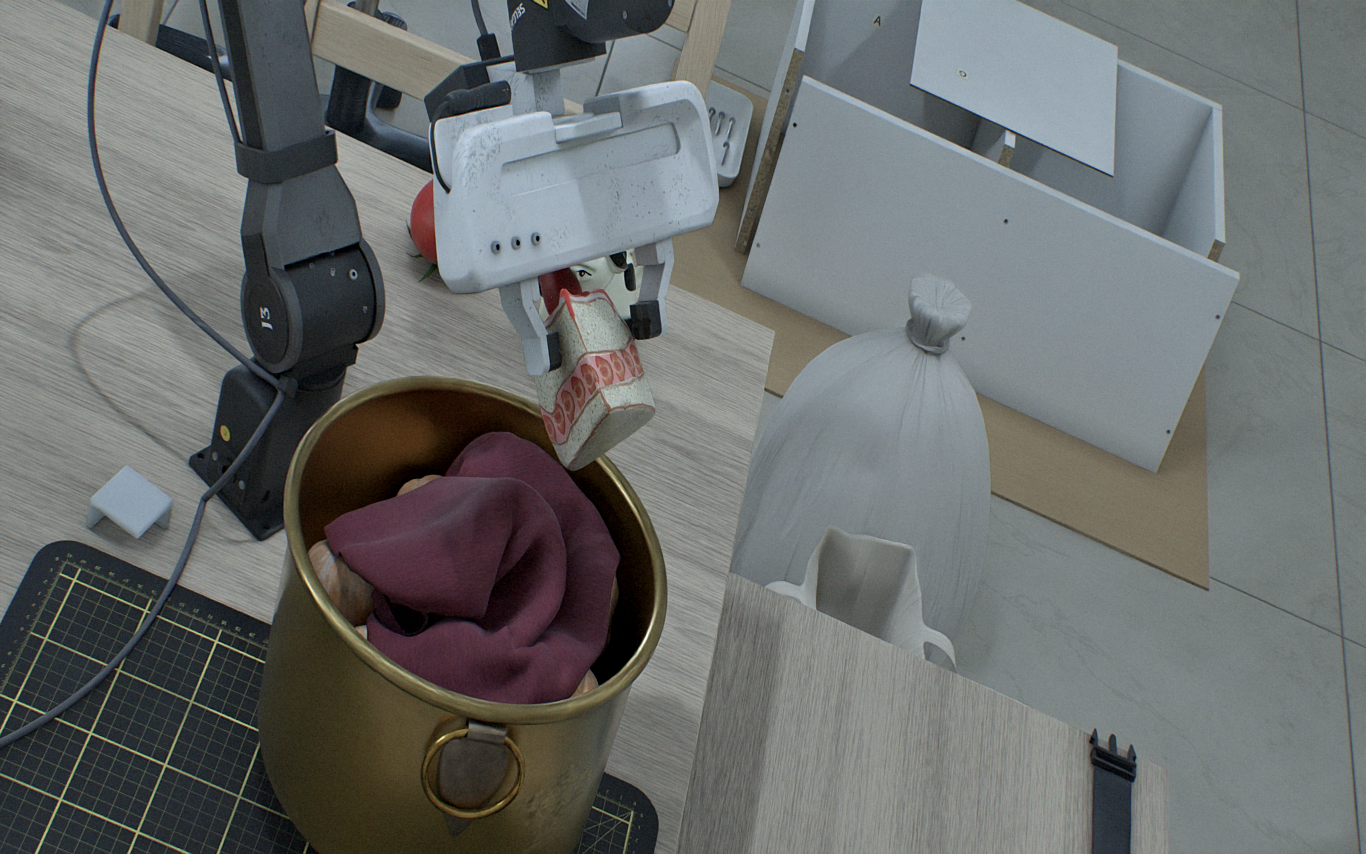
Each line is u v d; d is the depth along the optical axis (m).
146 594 1.632
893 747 2.228
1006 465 3.365
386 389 1.554
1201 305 3.329
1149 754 3.077
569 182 1.422
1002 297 3.375
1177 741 3.111
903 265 3.378
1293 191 4.134
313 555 1.484
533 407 1.588
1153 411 3.419
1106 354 3.389
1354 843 3.094
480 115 1.395
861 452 2.801
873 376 2.806
